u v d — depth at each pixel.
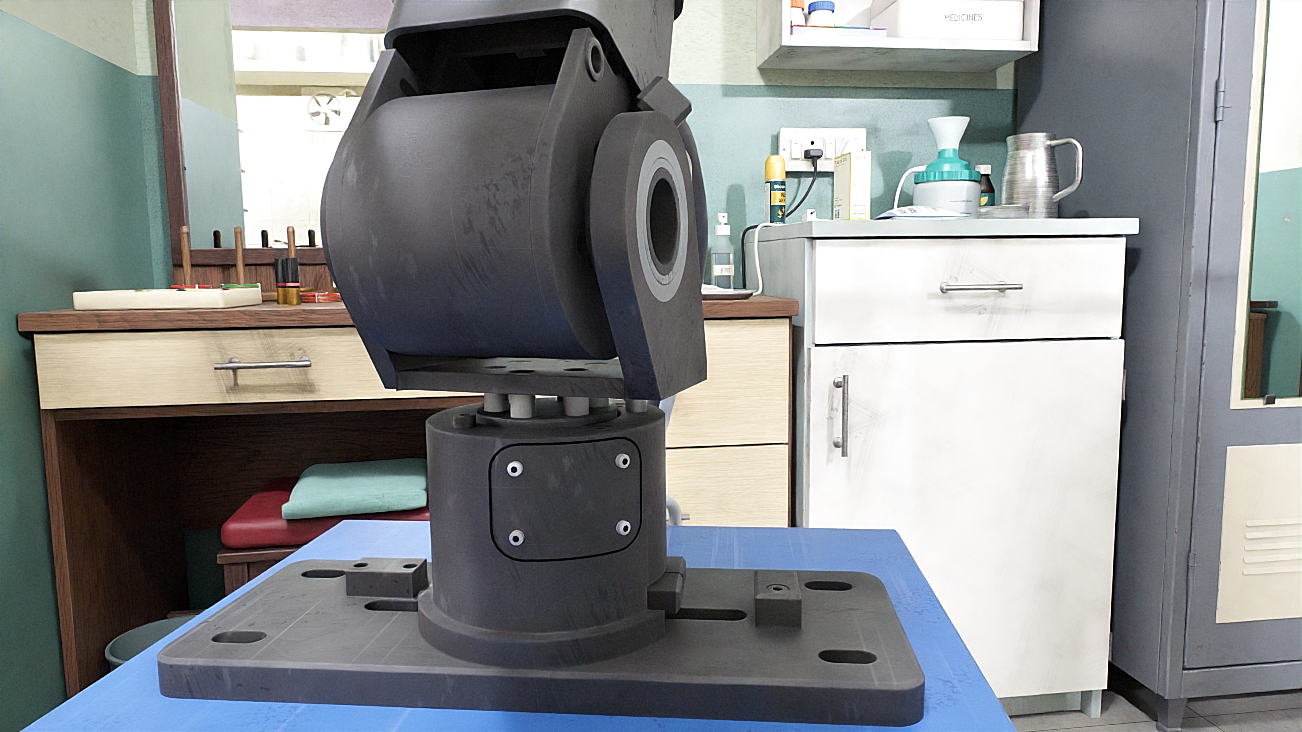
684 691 0.203
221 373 1.248
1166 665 1.411
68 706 0.213
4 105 1.187
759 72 1.744
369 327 0.207
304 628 0.233
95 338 1.220
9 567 1.170
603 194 0.181
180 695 0.216
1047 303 1.405
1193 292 1.339
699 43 1.722
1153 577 1.435
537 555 0.209
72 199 1.356
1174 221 1.366
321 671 0.211
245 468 1.676
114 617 1.401
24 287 1.222
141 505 1.507
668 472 1.353
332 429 1.689
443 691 0.209
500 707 0.208
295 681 0.212
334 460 1.696
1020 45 1.619
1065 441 1.437
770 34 1.633
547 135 0.180
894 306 1.371
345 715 0.207
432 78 0.231
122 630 1.427
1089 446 1.444
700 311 0.233
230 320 1.227
